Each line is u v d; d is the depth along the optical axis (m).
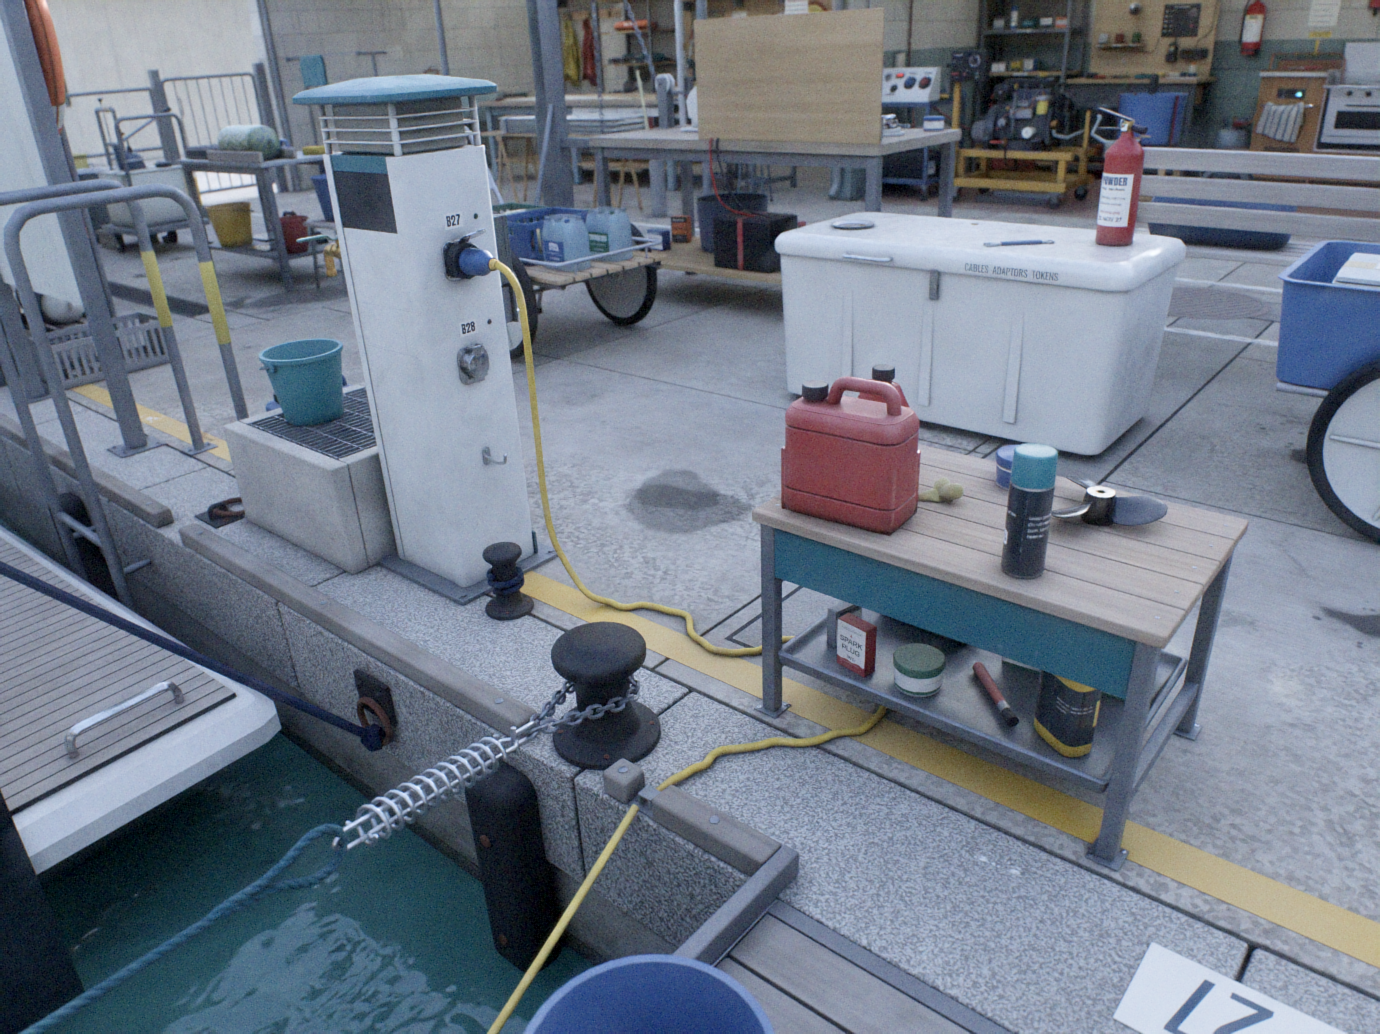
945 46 8.686
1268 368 3.775
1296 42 7.834
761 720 1.954
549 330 4.745
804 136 4.163
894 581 1.649
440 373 2.230
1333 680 1.968
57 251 3.388
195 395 4.074
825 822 1.682
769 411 3.565
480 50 12.033
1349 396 2.382
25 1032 1.061
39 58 3.018
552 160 5.736
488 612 2.349
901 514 1.677
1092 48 8.699
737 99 4.310
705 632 2.254
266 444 2.632
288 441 2.638
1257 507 2.692
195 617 2.931
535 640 2.247
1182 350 4.025
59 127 3.207
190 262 7.004
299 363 2.637
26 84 2.962
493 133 8.459
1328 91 7.449
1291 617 2.185
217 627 2.829
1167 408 3.419
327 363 2.691
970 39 8.995
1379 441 2.384
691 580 2.467
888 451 1.606
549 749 1.893
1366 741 1.794
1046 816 1.666
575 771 1.835
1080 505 1.665
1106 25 8.556
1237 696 1.938
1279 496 2.748
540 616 2.343
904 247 3.111
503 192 9.681
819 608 2.317
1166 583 1.488
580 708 1.858
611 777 1.740
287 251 5.907
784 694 2.017
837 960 1.425
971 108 9.337
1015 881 1.543
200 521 2.923
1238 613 2.212
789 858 1.544
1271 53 7.975
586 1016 1.133
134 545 3.078
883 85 7.843
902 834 1.648
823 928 1.479
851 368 3.418
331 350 2.816
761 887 1.493
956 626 1.599
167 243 7.882
